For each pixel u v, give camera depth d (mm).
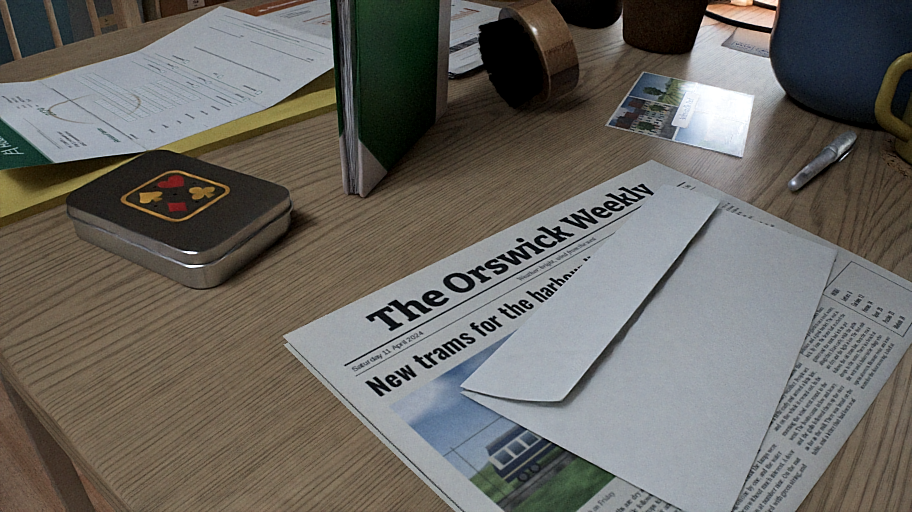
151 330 306
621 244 360
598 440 253
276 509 233
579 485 242
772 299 330
